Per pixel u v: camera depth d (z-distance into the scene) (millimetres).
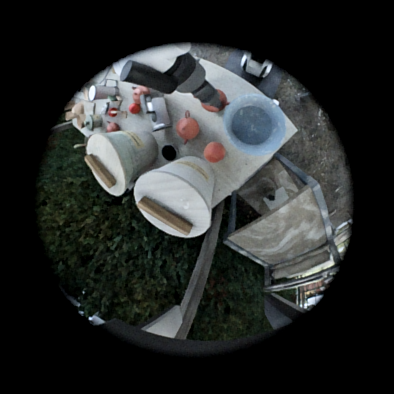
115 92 278
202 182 306
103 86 207
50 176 350
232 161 405
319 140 532
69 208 399
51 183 344
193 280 442
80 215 433
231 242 637
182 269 623
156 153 466
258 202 1070
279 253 589
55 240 259
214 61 448
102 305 288
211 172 426
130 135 314
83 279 269
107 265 391
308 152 675
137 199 344
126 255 485
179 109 327
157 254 597
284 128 200
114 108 337
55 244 260
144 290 421
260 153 280
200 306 507
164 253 628
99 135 219
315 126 478
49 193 306
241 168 410
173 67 87
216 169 451
